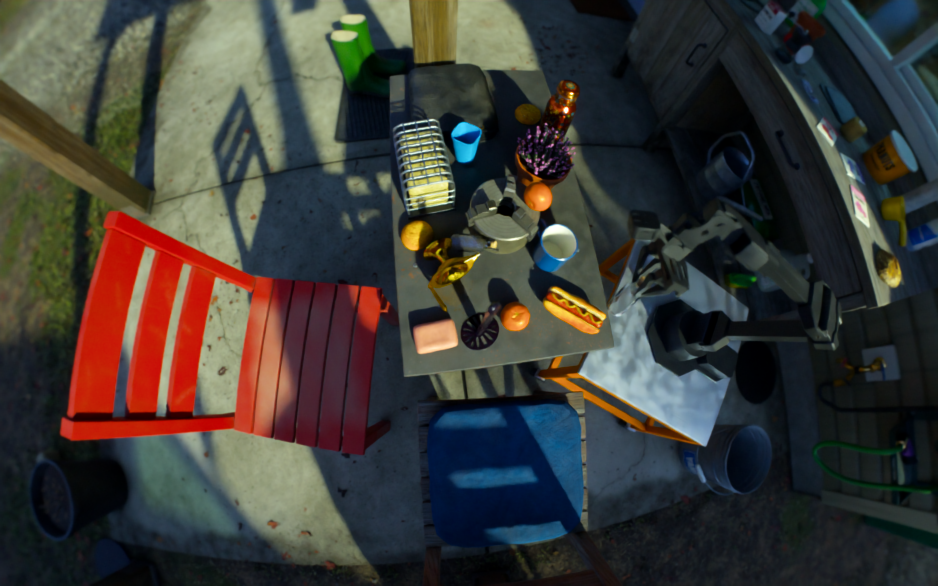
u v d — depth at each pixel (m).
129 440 1.081
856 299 0.639
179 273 0.621
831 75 0.808
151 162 1.400
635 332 0.851
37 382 1.070
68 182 1.339
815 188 0.724
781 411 1.362
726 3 0.813
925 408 0.605
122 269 0.472
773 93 0.781
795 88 0.722
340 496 1.151
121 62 1.593
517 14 1.826
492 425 0.795
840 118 0.717
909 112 0.602
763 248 0.408
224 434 1.154
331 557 1.086
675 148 1.393
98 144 1.431
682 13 1.051
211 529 1.048
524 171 0.746
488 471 0.770
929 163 0.573
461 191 0.828
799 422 1.279
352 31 1.269
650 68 1.383
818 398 1.164
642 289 0.564
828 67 0.822
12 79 1.529
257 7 1.741
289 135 1.483
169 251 0.578
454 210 0.812
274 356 0.834
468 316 0.759
